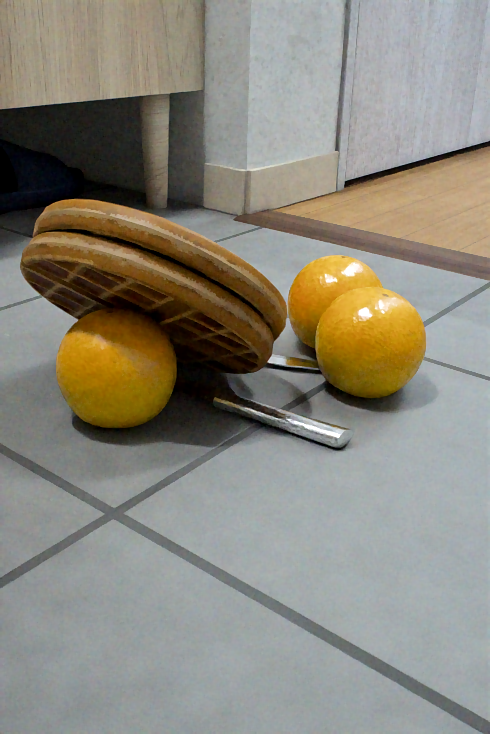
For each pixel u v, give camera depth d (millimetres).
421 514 425
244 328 461
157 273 432
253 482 448
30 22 760
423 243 897
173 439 490
